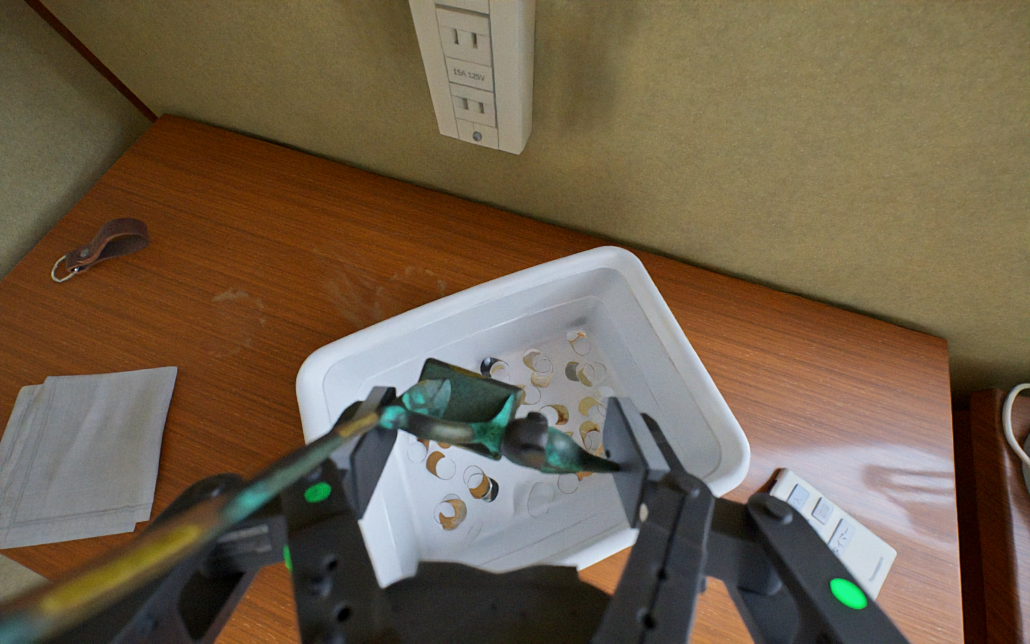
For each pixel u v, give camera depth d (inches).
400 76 12.30
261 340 14.09
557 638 2.41
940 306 12.95
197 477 12.36
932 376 13.16
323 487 3.35
